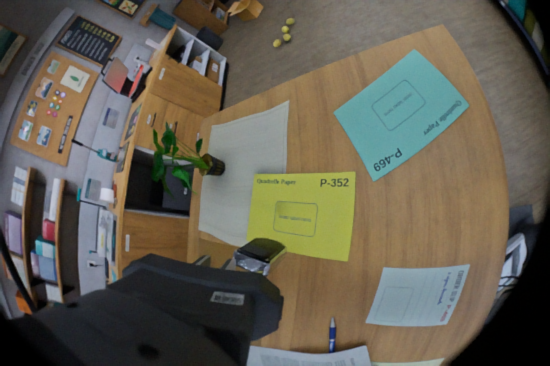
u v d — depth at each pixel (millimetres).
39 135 1057
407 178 200
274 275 279
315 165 311
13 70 823
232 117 514
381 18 1153
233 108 525
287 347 185
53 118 1205
